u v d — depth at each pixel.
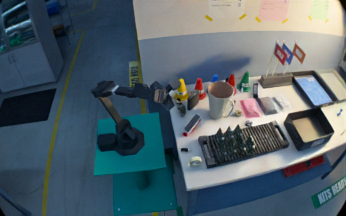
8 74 2.499
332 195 1.567
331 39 1.342
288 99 1.320
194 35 1.210
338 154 1.889
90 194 1.774
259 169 0.997
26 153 2.056
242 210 1.638
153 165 1.239
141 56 1.257
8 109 2.532
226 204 1.465
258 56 1.387
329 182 1.682
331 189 1.619
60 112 2.475
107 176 1.903
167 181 1.851
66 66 3.151
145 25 1.119
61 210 1.644
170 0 1.039
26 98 2.670
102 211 1.667
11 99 2.675
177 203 1.719
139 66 3.041
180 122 1.223
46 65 2.571
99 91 1.028
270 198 1.684
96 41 3.631
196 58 1.329
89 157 2.045
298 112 1.135
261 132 1.117
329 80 1.449
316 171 1.563
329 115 1.205
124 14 4.409
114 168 1.228
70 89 2.764
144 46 1.212
